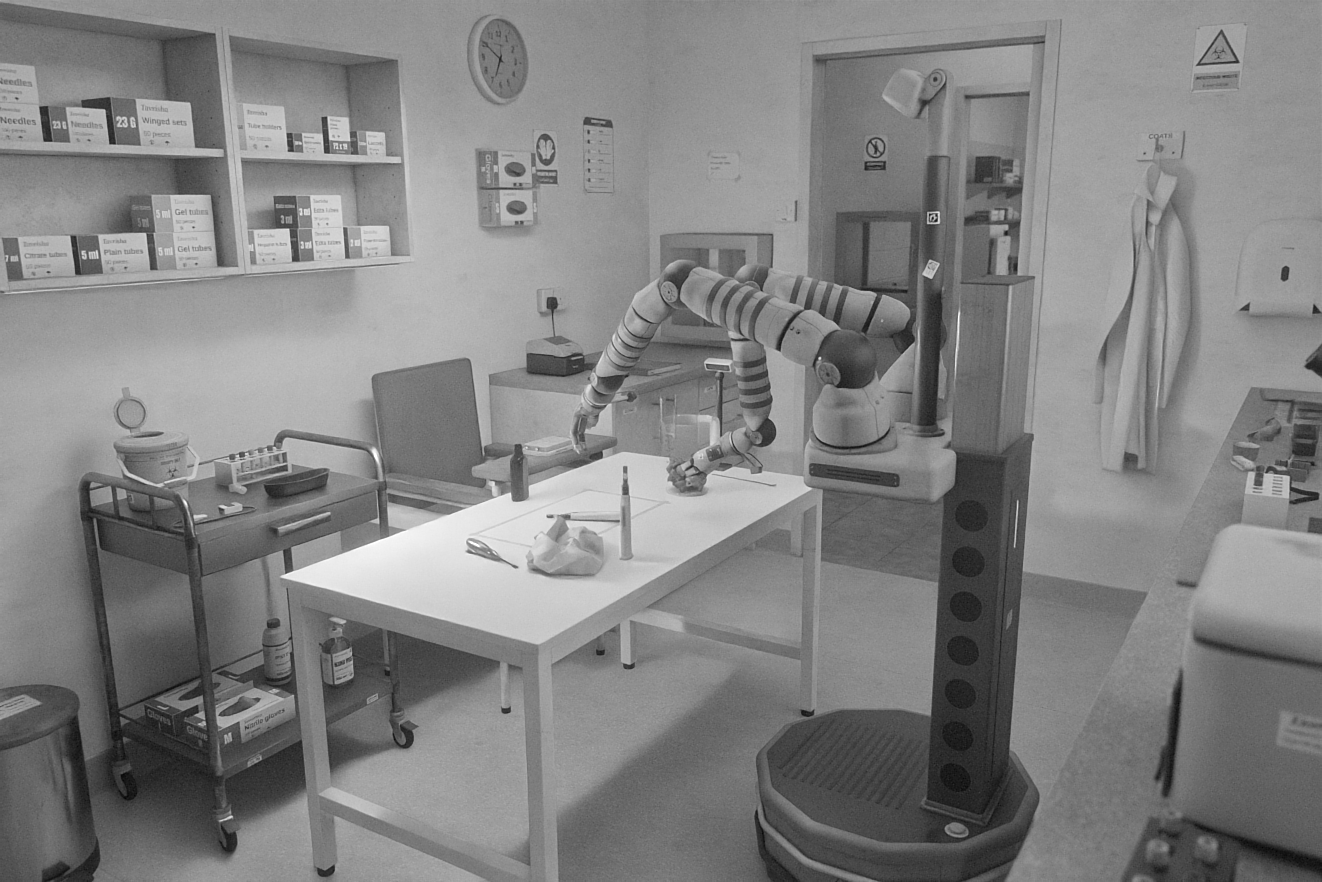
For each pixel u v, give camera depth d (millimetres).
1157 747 1230
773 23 4228
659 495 2917
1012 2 3740
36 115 2289
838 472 2048
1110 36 3596
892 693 3357
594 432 3711
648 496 2907
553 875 2087
